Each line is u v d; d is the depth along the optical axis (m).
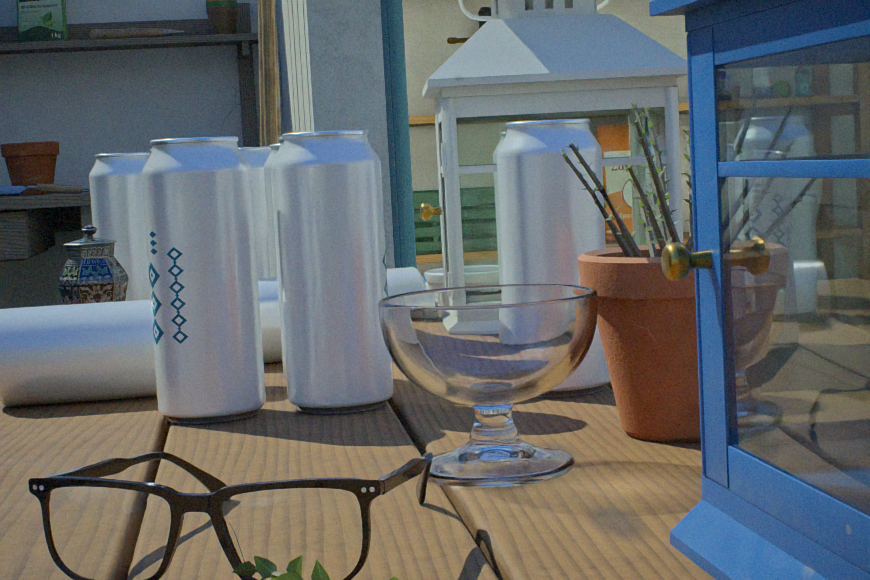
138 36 4.098
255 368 0.888
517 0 1.038
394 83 2.595
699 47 0.519
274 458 0.763
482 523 0.608
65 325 0.962
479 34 1.016
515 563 0.544
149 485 0.529
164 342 0.875
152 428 0.872
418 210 4.292
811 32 0.427
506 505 0.634
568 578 0.521
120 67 4.220
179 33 4.131
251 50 4.234
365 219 0.880
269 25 2.717
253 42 4.173
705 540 0.528
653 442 0.753
